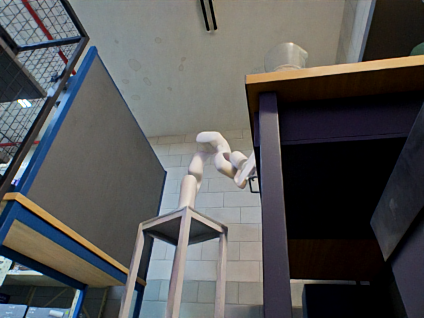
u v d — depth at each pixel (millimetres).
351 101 739
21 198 1314
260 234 3117
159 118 3952
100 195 1930
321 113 735
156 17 2818
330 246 1575
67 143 1645
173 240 1764
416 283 303
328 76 704
